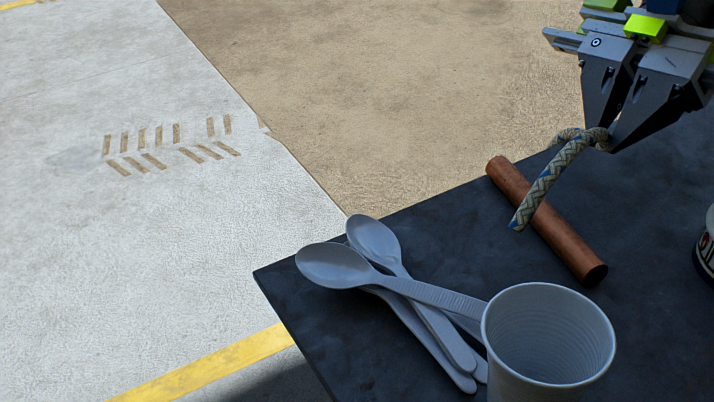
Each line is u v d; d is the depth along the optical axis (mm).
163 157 1660
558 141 610
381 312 444
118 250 1395
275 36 2192
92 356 1176
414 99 1849
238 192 1540
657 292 450
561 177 555
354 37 2170
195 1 2453
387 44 2124
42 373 1148
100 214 1490
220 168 1616
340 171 1594
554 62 2004
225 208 1496
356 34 2188
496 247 490
